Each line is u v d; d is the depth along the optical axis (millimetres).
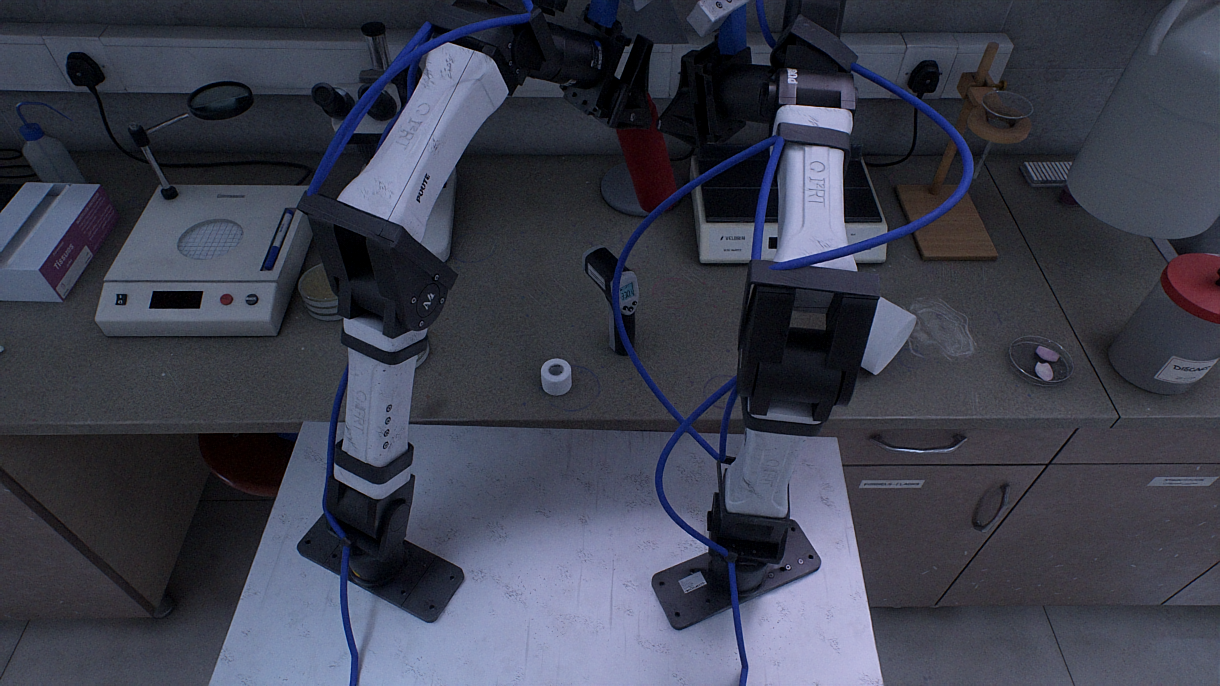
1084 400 1163
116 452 1604
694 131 874
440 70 701
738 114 819
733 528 829
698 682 853
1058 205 1460
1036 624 1869
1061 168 1508
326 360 1187
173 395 1139
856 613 906
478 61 697
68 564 1533
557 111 1468
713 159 1423
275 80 1359
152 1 1300
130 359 1181
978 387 1176
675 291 1296
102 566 1564
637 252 1357
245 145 1513
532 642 877
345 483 823
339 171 1489
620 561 942
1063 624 1870
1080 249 1382
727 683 853
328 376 1167
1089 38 1382
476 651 870
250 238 1269
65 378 1156
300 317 1243
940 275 1333
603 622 894
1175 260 1111
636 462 1034
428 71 703
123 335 1204
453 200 1404
